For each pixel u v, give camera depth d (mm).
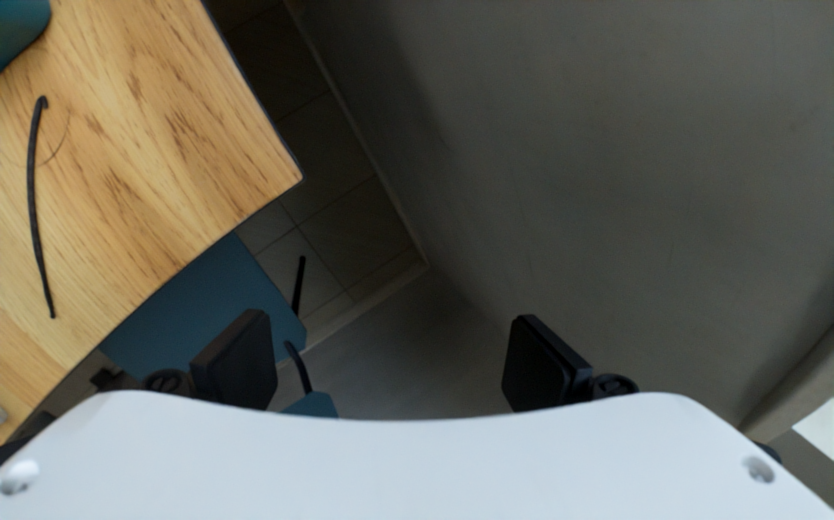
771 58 58
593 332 340
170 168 154
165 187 156
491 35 213
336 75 723
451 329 894
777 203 84
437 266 1074
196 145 156
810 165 60
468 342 834
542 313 464
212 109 153
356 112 780
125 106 126
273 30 691
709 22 75
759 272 106
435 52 299
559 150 233
